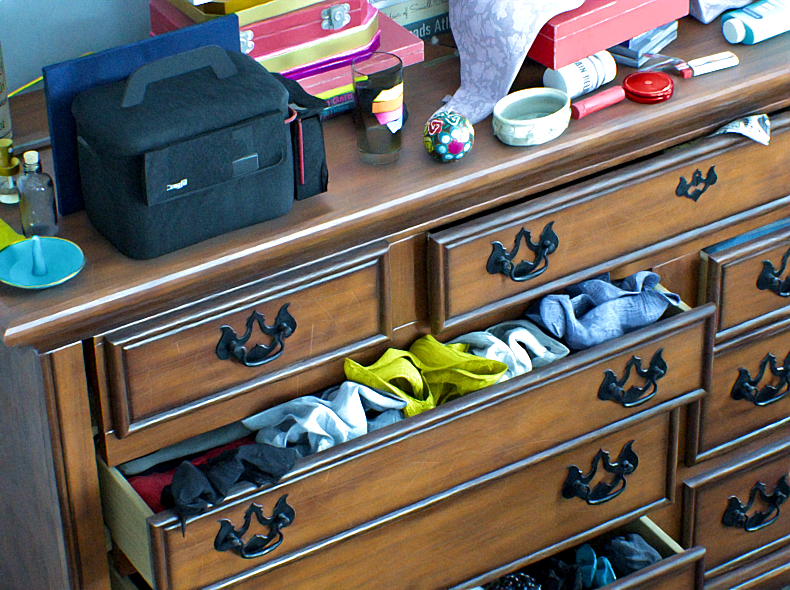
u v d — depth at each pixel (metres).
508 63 2.739
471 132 2.642
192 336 2.557
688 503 3.158
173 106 2.458
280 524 2.589
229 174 2.470
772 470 3.225
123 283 2.463
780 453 3.220
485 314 2.751
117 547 2.668
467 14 2.751
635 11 2.791
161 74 2.463
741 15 2.882
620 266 2.836
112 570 2.717
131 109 2.455
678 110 2.769
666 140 2.822
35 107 2.789
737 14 2.885
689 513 3.168
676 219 2.853
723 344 3.040
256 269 2.567
